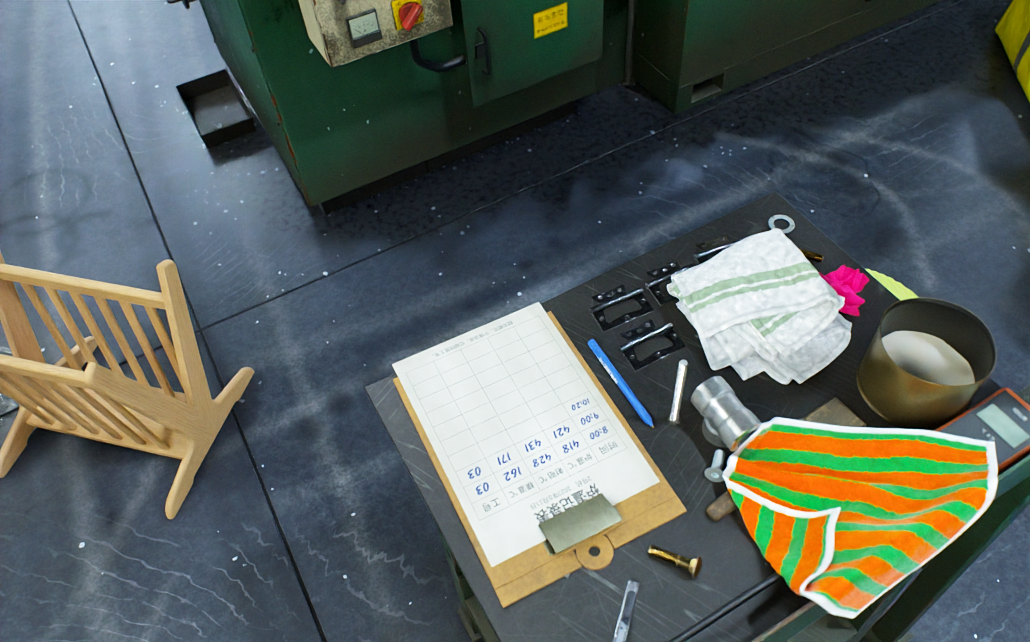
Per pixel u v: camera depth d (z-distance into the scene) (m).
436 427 0.987
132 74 2.878
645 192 2.377
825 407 0.967
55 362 2.092
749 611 0.837
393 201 2.405
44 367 1.585
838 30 2.729
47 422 1.911
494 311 2.126
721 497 0.904
